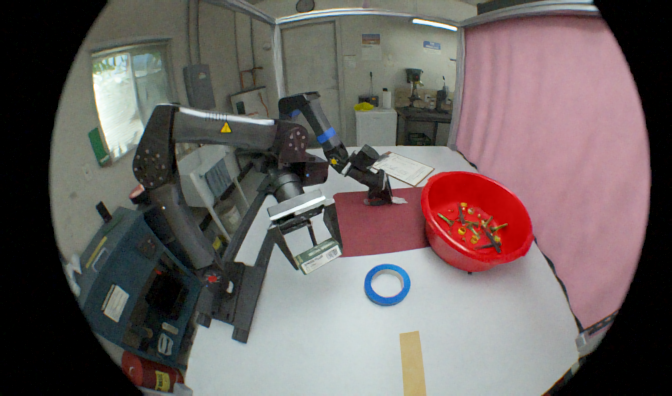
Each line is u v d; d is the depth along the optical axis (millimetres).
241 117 238
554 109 305
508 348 171
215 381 134
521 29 313
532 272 320
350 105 2535
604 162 130
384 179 622
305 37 1991
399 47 2024
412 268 445
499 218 506
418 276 421
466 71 819
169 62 893
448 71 2151
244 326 270
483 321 264
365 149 563
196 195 1077
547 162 375
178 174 212
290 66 2231
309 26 1896
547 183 383
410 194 724
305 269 284
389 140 2231
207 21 1153
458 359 203
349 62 2178
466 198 616
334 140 581
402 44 1994
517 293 289
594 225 156
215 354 200
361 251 509
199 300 295
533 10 182
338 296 390
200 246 248
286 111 551
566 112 255
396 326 310
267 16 584
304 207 293
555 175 345
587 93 148
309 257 291
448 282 388
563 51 174
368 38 1970
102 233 302
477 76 727
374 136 2206
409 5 1628
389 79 2301
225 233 1344
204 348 203
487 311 283
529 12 206
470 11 1506
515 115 524
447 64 2091
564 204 293
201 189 1072
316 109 541
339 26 1864
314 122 556
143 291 568
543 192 402
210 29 1267
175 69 994
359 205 686
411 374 200
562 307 165
